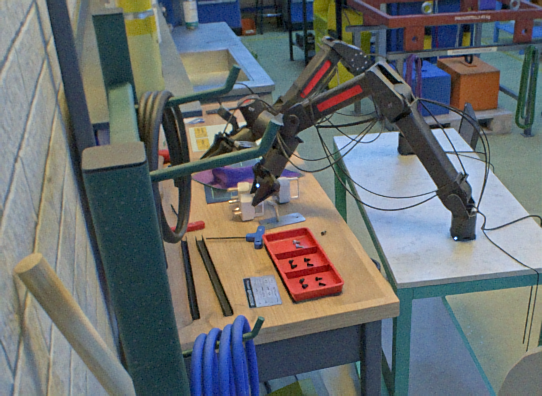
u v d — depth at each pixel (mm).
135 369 489
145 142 787
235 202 1716
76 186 1088
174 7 4167
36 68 845
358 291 1464
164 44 1531
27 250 603
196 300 1408
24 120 698
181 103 829
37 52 876
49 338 632
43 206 731
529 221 1723
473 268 1531
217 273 1497
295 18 7318
